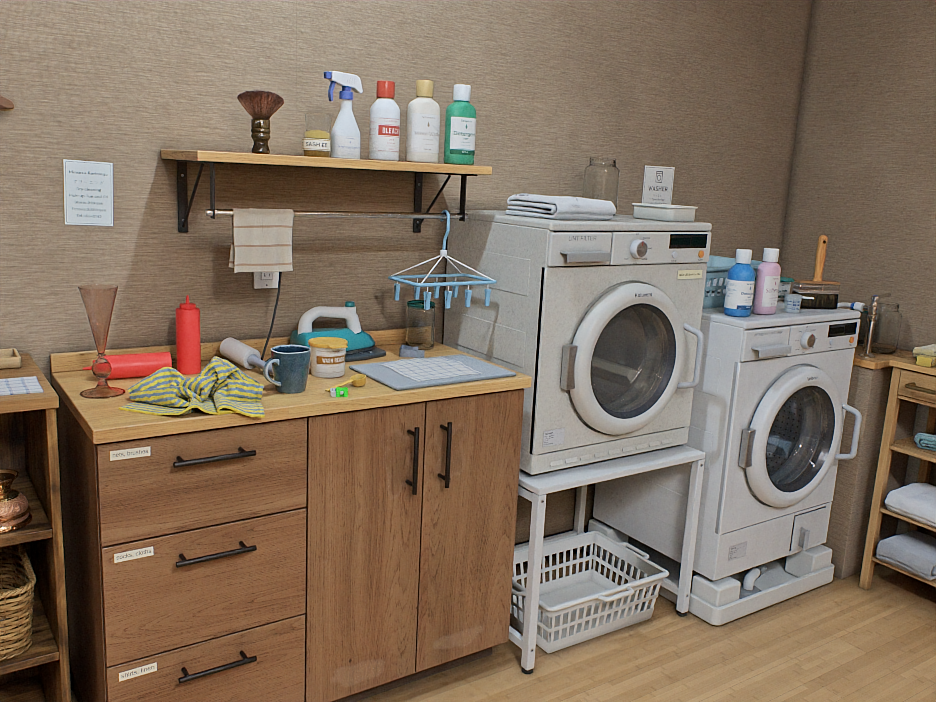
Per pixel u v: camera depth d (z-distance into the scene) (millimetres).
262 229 1971
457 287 2415
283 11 2147
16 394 1628
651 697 2272
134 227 2049
